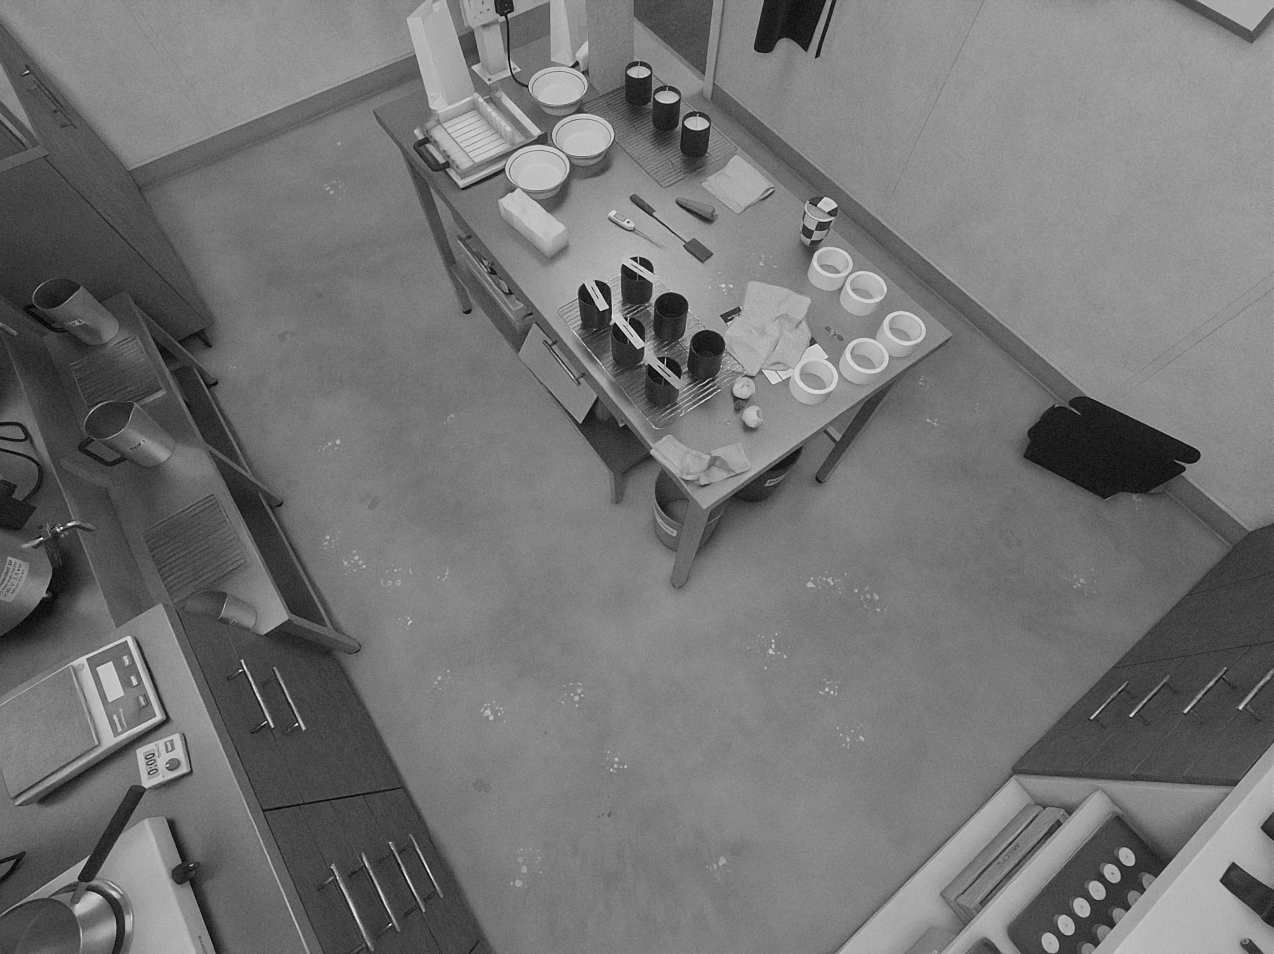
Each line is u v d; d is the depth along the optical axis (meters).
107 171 2.390
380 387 2.485
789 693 2.021
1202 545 2.243
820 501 2.300
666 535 2.092
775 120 2.931
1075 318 2.259
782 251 1.614
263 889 1.031
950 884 1.699
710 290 1.559
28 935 0.939
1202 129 1.681
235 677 1.314
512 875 1.807
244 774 1.130
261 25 2.722
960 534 2.252
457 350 2.562
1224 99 1.612
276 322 2.612
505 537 2.231
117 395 1.846
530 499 2.293
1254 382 1.905
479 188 1.697
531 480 2.324
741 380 1.402
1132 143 1.827
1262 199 1.658
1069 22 1.793
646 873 1.812
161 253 2.381
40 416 1.603
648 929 1.757
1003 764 1.941
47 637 1.351
